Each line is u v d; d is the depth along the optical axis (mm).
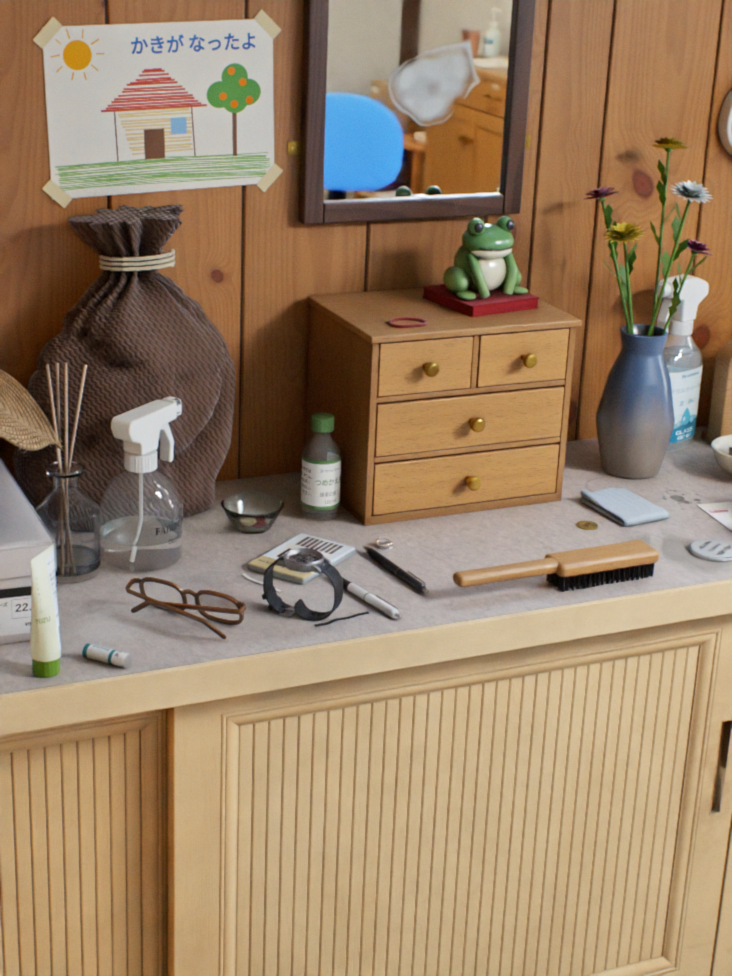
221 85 1946
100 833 1729
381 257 2109
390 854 1862
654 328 2174
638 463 2172
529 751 1897
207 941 1788
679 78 2200
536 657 1841
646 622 1856
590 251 2234
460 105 2070
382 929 1894
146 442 1819
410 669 1776
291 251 2056
